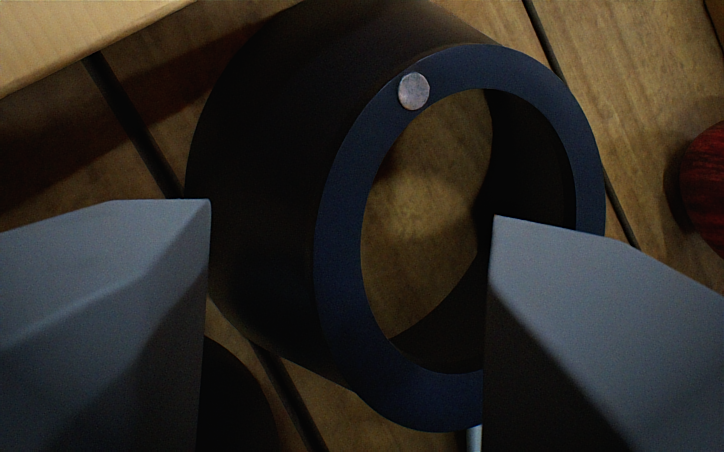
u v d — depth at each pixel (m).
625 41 0.276
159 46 0.174
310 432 0.217
